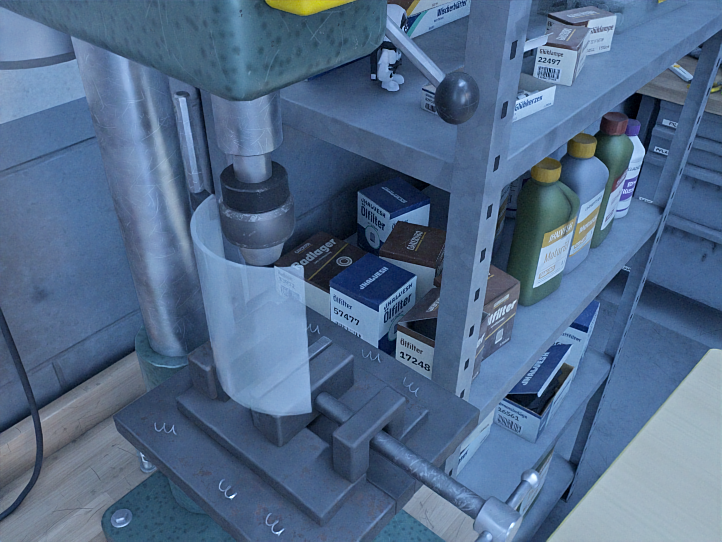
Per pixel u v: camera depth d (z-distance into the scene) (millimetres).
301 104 696
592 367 1478
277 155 971
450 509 766
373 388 534
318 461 478
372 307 865
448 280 668
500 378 904
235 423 504
